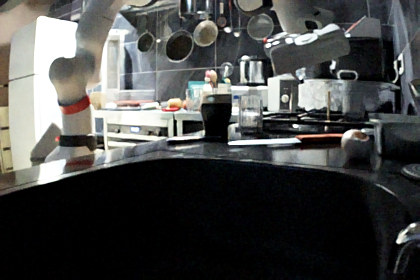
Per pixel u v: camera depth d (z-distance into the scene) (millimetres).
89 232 392
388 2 1506
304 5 609
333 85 984
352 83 954
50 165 424
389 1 1438
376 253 310
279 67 722
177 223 498
